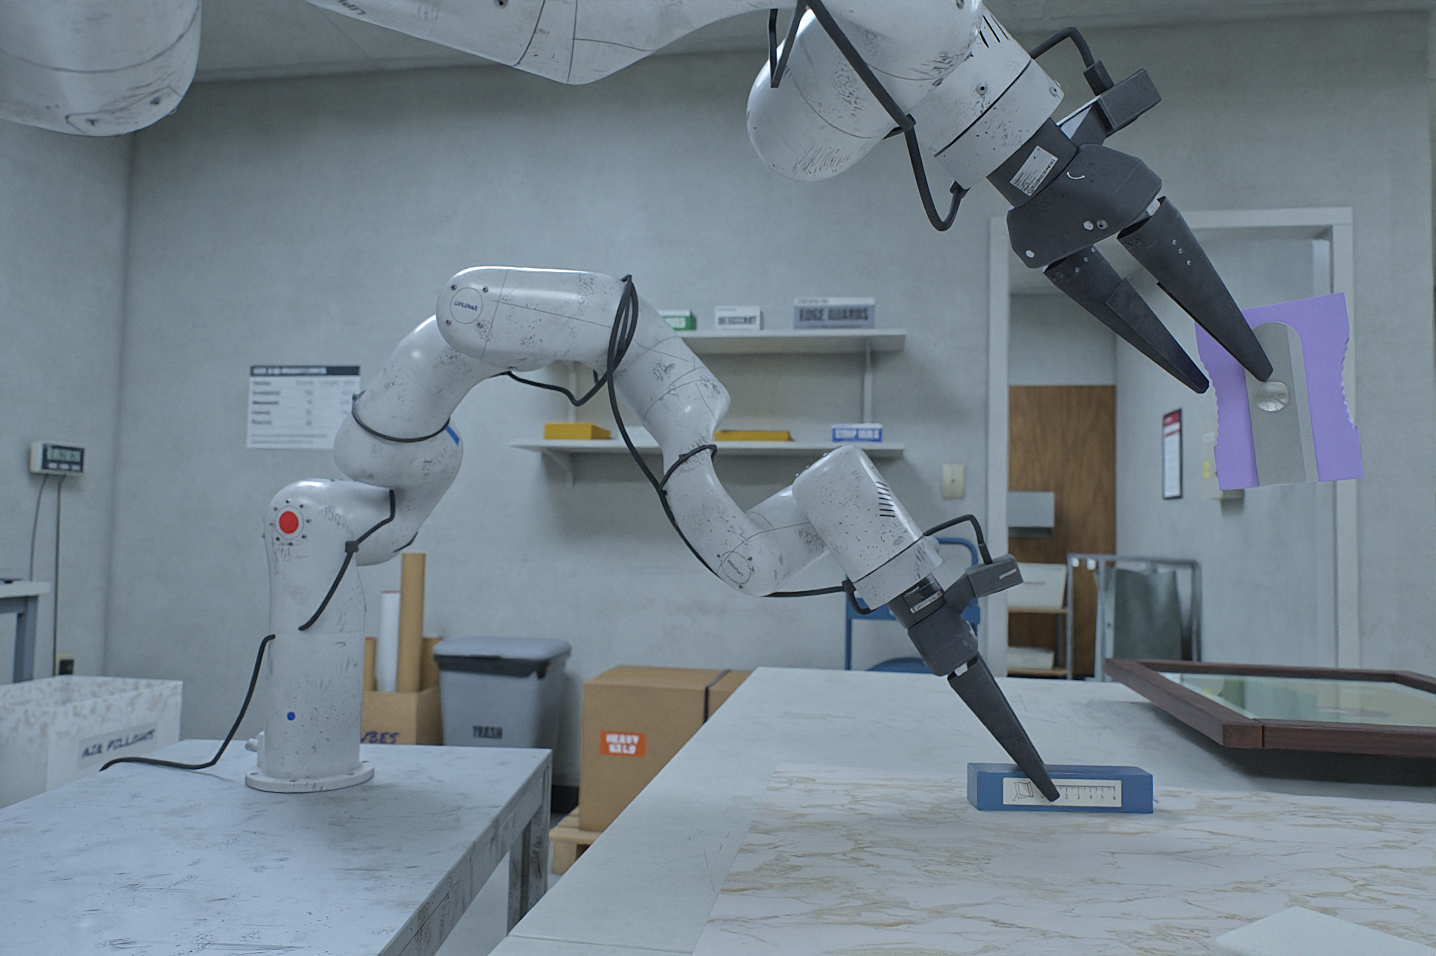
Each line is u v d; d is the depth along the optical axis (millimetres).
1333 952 449
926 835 745
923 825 771
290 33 3505
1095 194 550
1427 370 3111
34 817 873
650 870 657
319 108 3818
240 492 3773
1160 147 3288
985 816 800
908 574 821
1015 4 3204
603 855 685
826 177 554
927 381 3368
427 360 989
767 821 772
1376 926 587
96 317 3771
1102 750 1068
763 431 3174
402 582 3337
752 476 3448
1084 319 6882
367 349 3722
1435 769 1013
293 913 672
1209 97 3271
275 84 3856
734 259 3507
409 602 3324
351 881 735
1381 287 3148
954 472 3329
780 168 548
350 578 1021
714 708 2890
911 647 3322
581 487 3549
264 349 3793
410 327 3698
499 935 2430
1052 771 824
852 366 3414
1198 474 5027
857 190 3448
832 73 487
